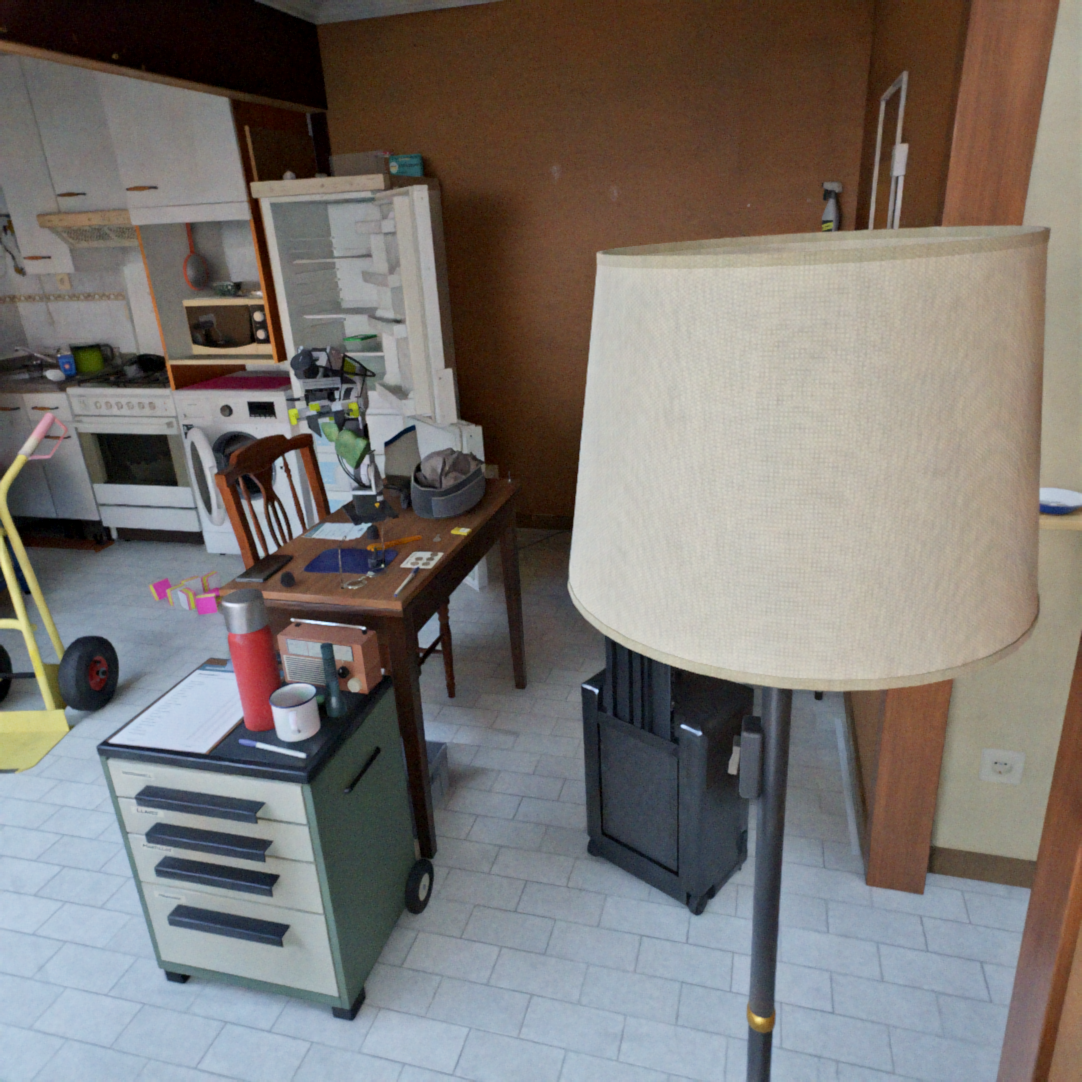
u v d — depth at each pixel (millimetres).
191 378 4071
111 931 1972
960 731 1859
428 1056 1631
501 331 4023
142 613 3626
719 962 1793
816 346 390
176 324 3956
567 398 4055
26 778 2554
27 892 2108
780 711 595
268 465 2492
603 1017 1687
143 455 4570
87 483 4322
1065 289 1502
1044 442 1601
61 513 4446
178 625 3493
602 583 499
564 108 3591
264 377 4136
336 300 4024
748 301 396
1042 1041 768
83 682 2777
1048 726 1801
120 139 3556
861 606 419
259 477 2456
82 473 4307
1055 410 1576
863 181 3171
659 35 3398
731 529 426
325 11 3684
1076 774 701
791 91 3345
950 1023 1643
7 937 1978
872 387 392
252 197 3536
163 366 4364
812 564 416
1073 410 1568
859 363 389
